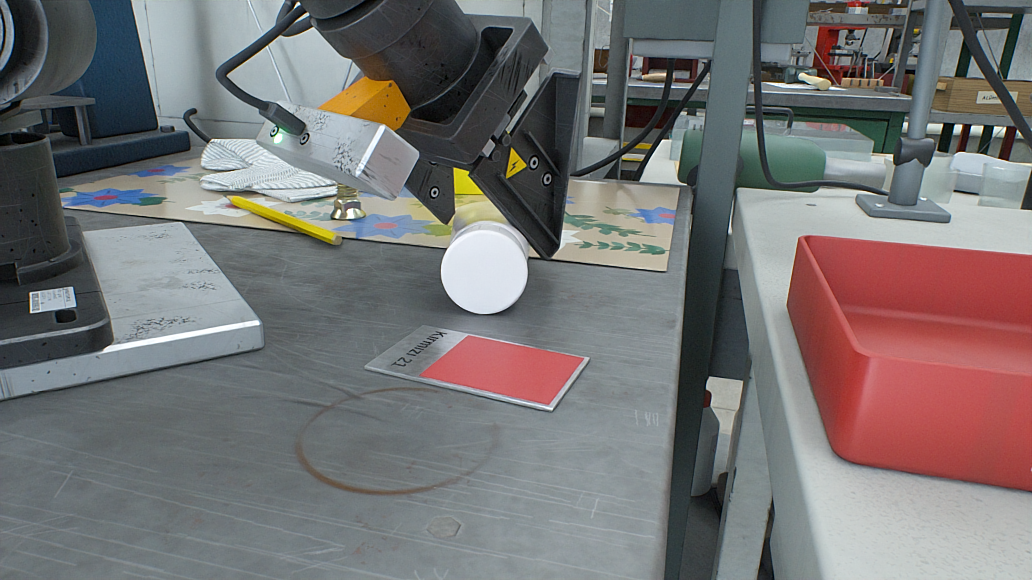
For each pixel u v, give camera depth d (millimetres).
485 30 342
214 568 176
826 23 2622
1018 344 321
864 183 840
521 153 353
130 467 214
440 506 202
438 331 316
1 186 281
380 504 202
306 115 326
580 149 747
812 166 834
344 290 367
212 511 196
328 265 405
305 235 463
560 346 309
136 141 684
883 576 181
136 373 271
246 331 288
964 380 209
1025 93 2162
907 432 219
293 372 277
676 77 2434
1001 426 211
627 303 363
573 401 263
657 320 342
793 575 218
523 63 329
